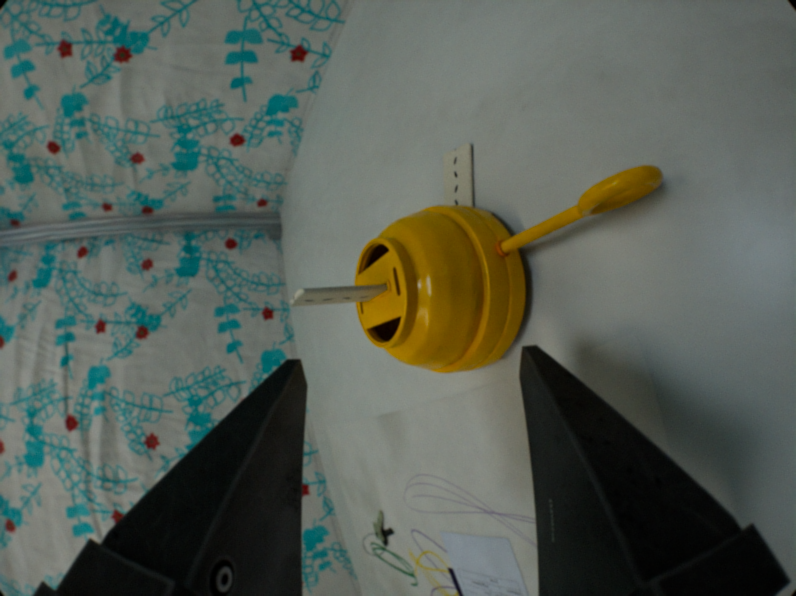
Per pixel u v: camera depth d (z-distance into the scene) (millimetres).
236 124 437
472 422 185
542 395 76
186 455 58
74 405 355
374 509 335
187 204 559
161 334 492
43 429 302
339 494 460
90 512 294
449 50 173
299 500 81
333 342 402
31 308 356
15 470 235
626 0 72
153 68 283
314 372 501
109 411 389
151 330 485
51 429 312
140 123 350
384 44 245
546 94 121
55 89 214
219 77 346
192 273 567
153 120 358
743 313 63
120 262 494
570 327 127
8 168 249
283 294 647
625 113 91
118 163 392
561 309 131
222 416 491
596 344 116
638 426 97
